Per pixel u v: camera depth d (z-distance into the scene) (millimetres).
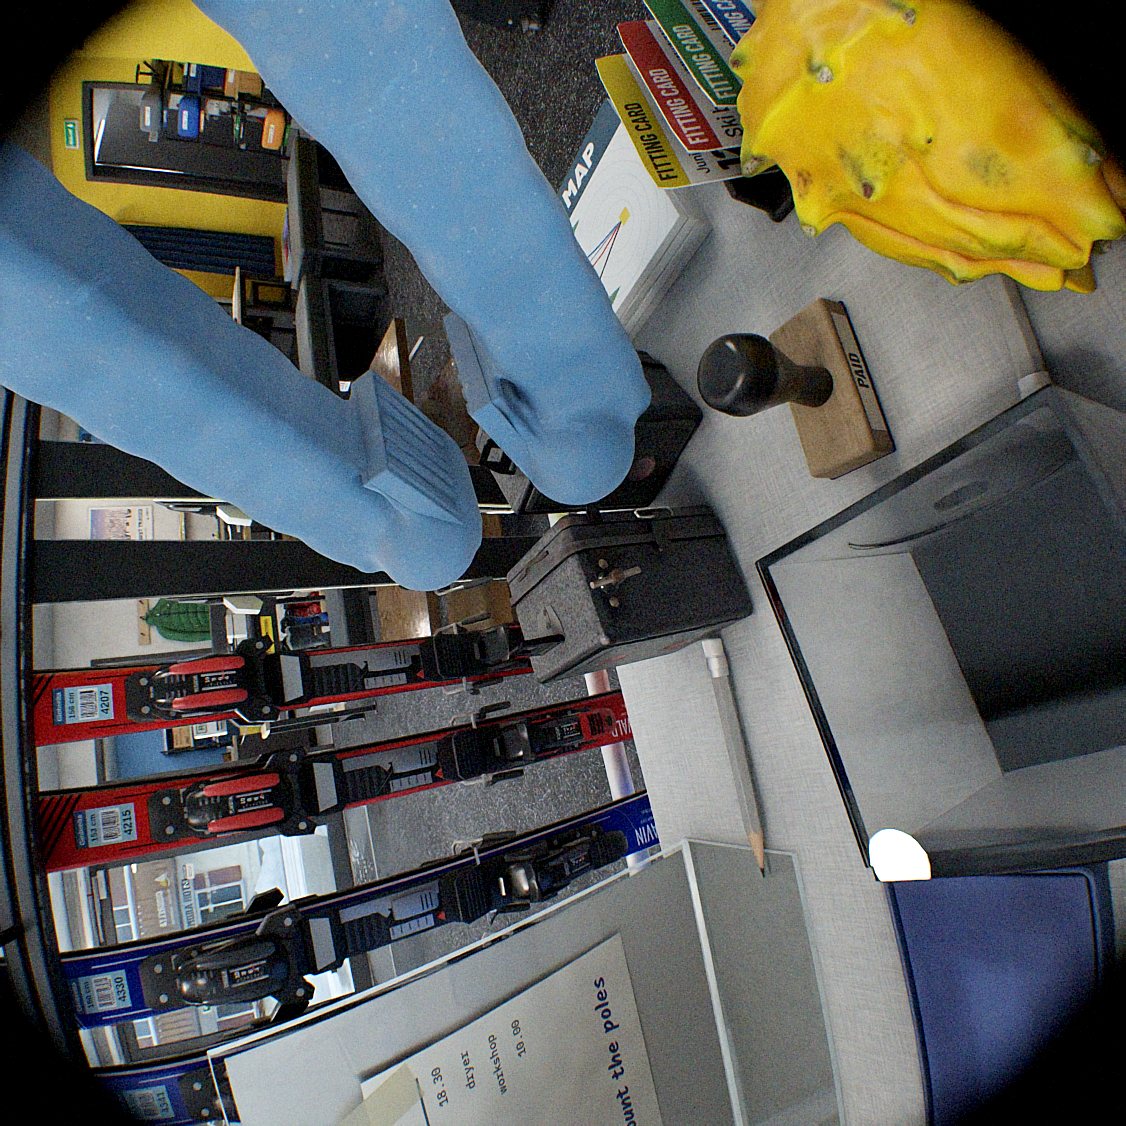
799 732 235
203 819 608
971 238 123
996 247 120
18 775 529
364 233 3969
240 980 563
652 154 216
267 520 142
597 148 294
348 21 71
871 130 119
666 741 306
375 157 87
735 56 135
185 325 111
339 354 3683
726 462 261
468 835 2889
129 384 104
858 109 119
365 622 2787
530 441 142
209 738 8382
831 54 113
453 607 2422
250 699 668
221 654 671
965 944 168
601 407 141
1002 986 156
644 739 322
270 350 135
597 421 141
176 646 5673
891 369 194
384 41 74
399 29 73
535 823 2263
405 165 89
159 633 5588
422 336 1999
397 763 772
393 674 818
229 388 117
